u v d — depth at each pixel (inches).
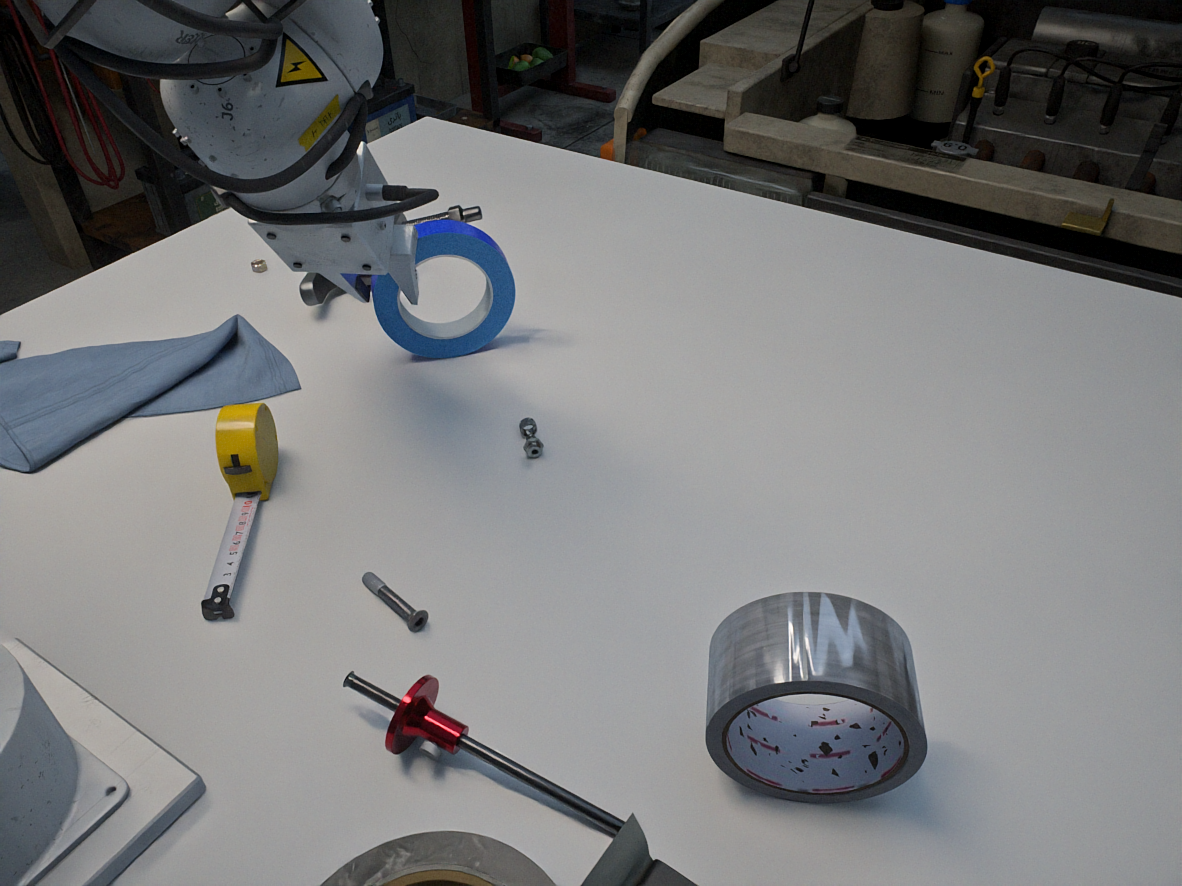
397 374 30.67
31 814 16.75
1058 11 69.28
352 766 19.42
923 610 22.50
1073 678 20.90
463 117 118.98
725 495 25.82
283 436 28.17
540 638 21.99
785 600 17.63
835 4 67.46
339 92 19.15
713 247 37.40
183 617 22.65
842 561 23.80
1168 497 25.52
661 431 28.11
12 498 26.13
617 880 16.80
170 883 17.56
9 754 16.08
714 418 28.57
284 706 20.60
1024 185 45.74
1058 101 58.90
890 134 86.90
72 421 28.35
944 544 24.23
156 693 20.92
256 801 18.84
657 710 20.39
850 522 24.92
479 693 20.80
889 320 32.88
